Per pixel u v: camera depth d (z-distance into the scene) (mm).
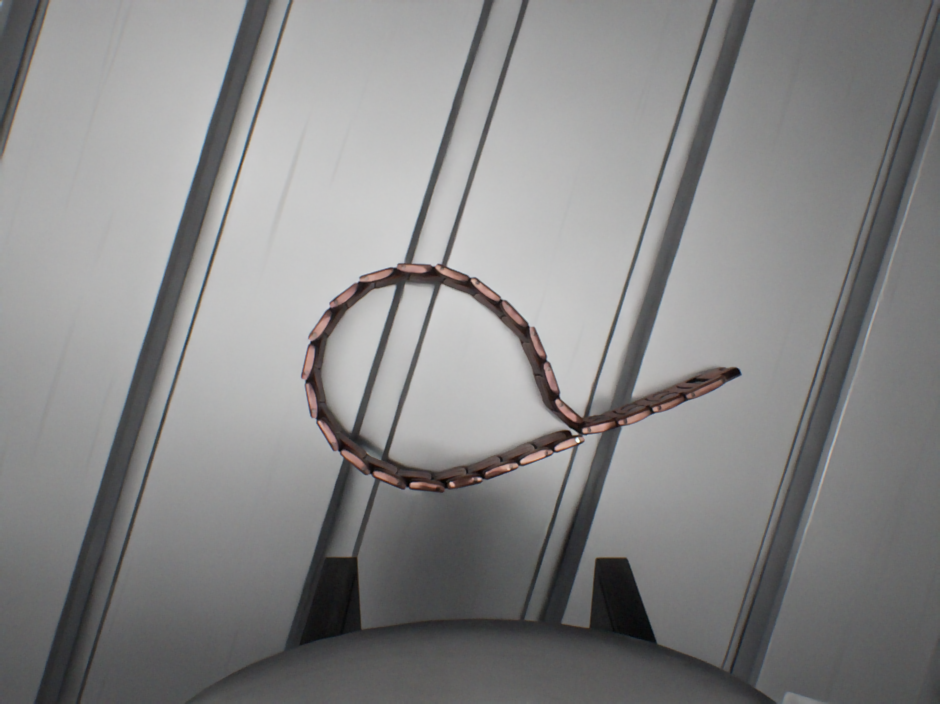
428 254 189
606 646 59
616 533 182
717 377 167
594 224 179
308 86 174
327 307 176
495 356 179
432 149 176
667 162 192
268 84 173
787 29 180
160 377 185
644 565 183
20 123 170
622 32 178
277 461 176
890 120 183
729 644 185
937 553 187
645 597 183
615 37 178
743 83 180
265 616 177
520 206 178
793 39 181
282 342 175
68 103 170
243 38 174
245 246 174
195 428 175
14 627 173
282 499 176
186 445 175
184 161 172
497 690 52
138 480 186
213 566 176
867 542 186
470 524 179
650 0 178
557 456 180
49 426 172
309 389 158
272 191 174
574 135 178
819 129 182
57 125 170
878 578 187
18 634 173
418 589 179
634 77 178
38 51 170
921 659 188
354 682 54
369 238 176
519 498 180
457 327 178
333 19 174
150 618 175
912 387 185
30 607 173
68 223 171
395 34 175
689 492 183
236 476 176
